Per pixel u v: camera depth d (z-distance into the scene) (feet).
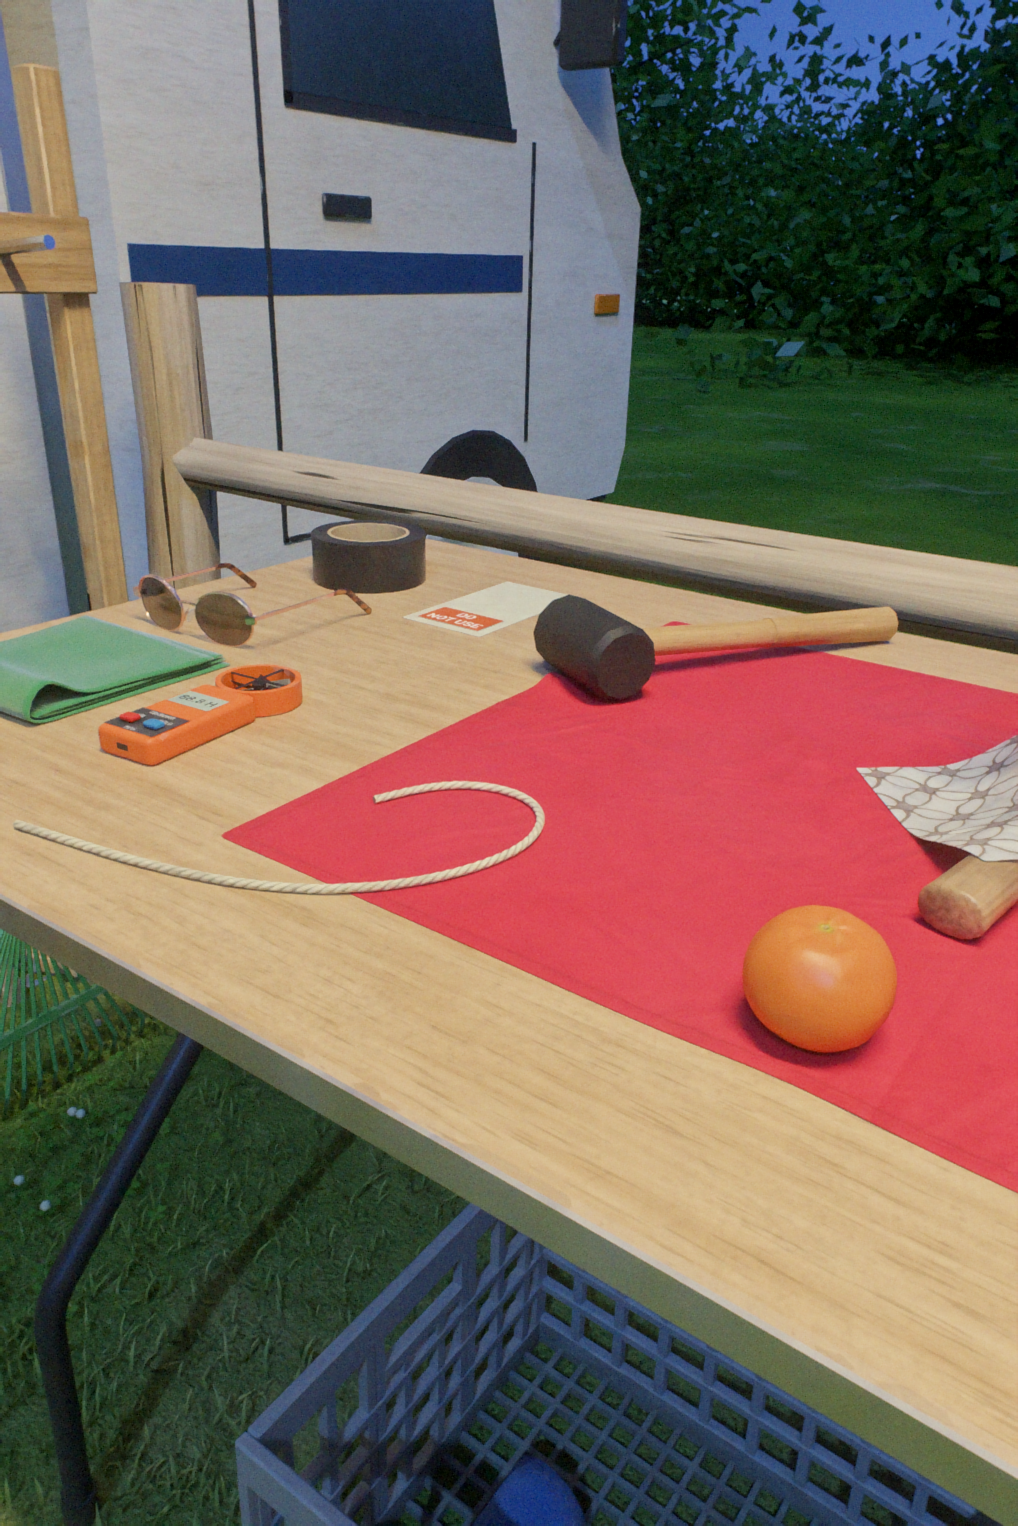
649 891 1.970
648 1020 1.637
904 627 3.892
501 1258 3.581
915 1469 1.128
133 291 5.515
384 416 8.312
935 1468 1.113
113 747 2.425
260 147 6.848
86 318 5.000
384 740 2.557
